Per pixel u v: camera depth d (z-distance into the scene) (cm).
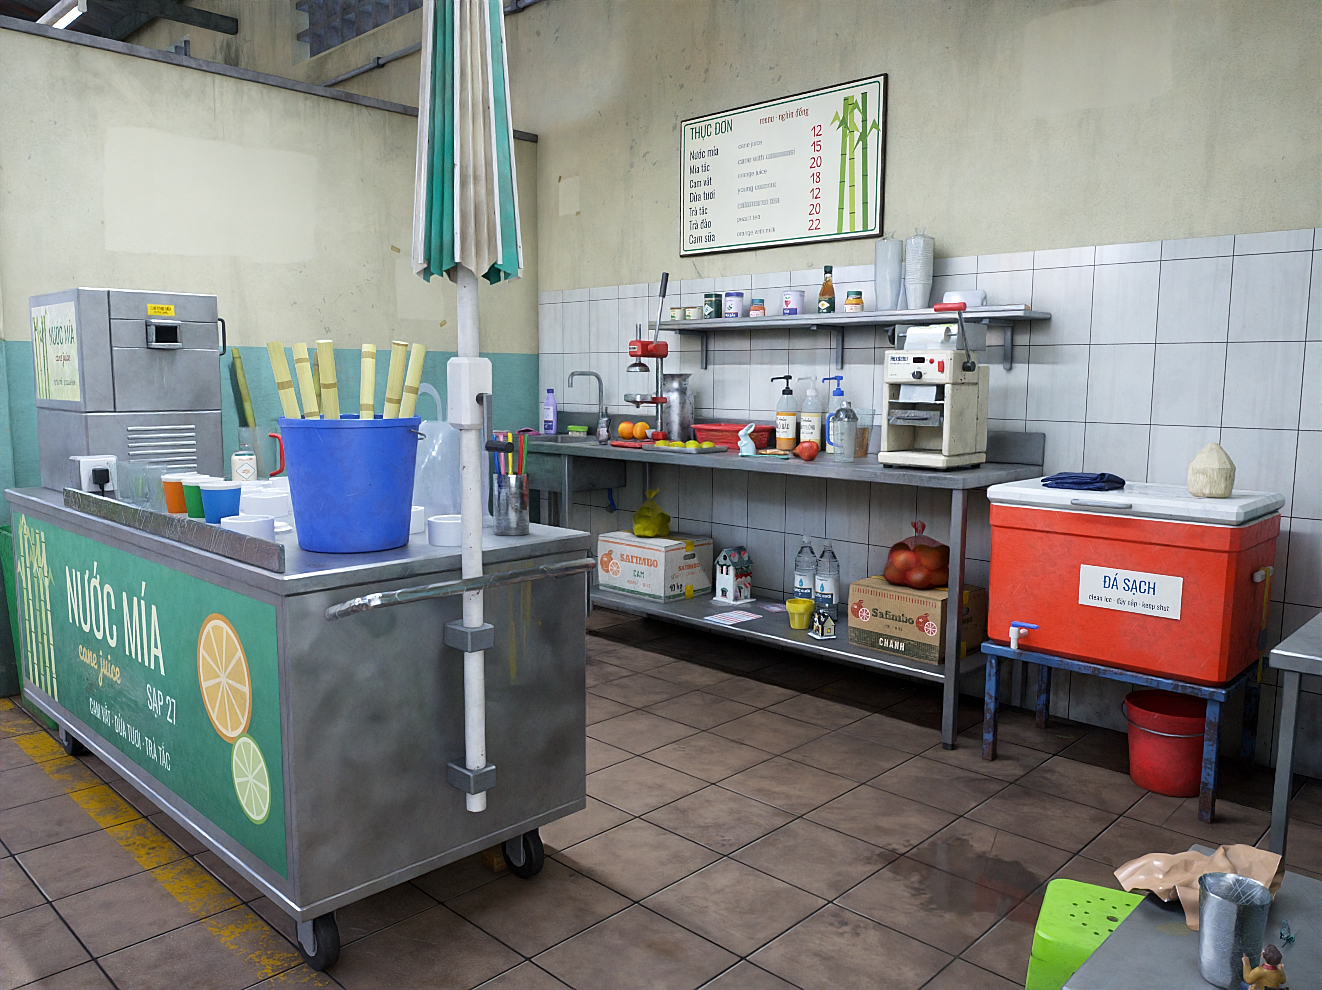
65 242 353.8
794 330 399.3
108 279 365.0
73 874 226.2
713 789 276.2
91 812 258.3
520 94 505.4
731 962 194.3
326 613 172.9
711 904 215.8
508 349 498.6
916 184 357.3
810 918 210.1
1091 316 318.3
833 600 368.8
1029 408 335.0
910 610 323.4
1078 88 315.4
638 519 424.6
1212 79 288.9
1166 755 270.9
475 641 186.9
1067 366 324.9
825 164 381.2
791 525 408.5
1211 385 295.7
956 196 347.1
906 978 189.4
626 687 366.0
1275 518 268.1
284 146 407.7
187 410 279.1
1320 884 142.2
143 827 250.1
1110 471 318.2
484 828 203.3
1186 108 294.3
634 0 445.4
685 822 255.5
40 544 270.9
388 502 190.3
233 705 187.4
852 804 267.0
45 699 281.0
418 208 175.8
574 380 494.2
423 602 188.0
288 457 188.5
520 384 506.0
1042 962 159.1
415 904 214.9
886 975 190.4
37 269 348.3
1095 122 312.7
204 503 202.8
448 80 170.8
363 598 166.1
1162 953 125.0
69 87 350.2
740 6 404.9
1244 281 287.3
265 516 202.6
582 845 242.6
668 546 401.0
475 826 201.6
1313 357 277.0
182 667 204.2
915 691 363.7
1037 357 331.6
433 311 465.5
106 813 257.8
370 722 182.0
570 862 234.1
